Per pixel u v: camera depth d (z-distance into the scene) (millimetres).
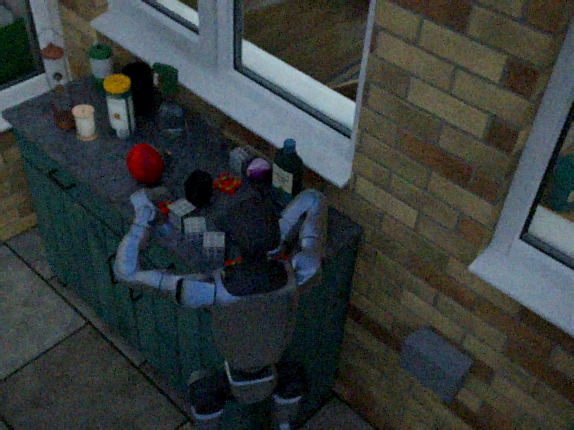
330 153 2201
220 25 2296
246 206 1590
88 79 2667
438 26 1666
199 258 2072
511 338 1992
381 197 2076
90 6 2700
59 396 2754
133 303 2586
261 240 1555
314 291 2188
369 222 2167
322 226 1795
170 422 2694
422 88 1781
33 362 2854
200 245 2108
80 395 2759
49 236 2863
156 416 2709
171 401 2760
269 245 1565
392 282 2230
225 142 2449
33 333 2949
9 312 3018
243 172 2339
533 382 2012
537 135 1681
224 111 2355
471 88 1682
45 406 2723
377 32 1801
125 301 2629
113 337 2948
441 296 2102
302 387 2023
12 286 3114
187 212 2120
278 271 1706
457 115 1747
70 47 2963
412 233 2058
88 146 2400
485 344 2075
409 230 2062
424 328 2212
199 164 2363
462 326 2108
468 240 1924
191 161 2364
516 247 1884
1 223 3222
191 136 2464
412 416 2512
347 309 2466
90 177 2294
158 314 2469
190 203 2231
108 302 2761
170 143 2432
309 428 2701
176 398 2764
